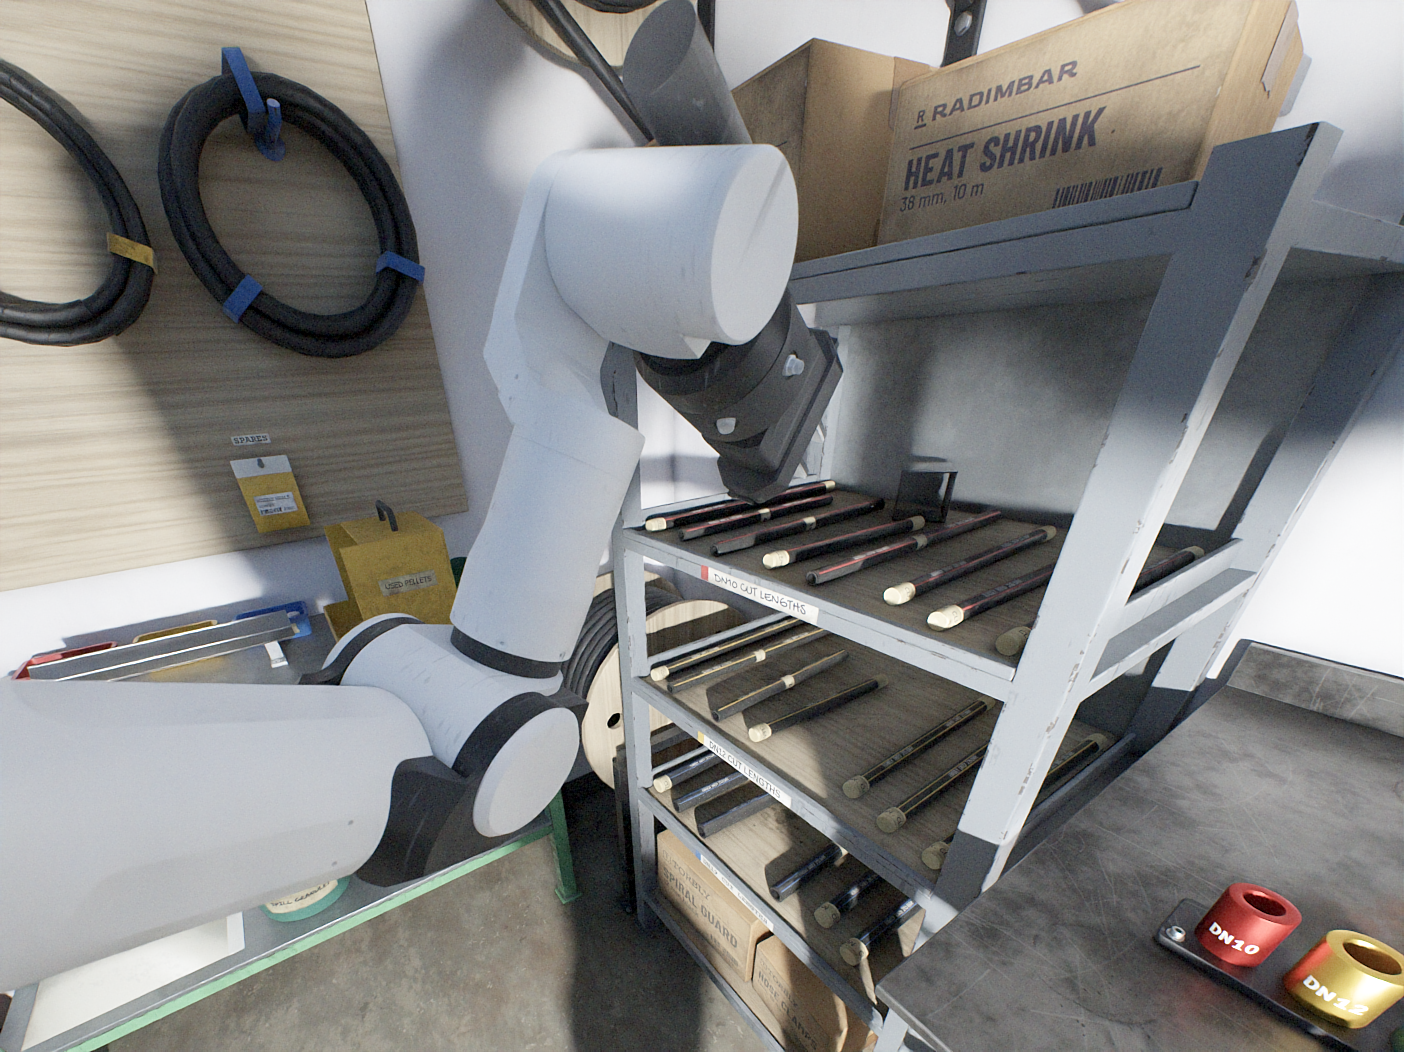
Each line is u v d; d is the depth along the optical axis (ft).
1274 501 1.974
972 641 1.672
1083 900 1.478
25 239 2.536
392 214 3.004
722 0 3.240
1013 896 1.499
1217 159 0.922
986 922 1.436
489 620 0.926
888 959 2.726
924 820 2.282
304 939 3.730
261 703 0.681
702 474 4.734
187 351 2.975
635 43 0.735
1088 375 2.356
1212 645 2.237
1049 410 2.508
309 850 0.676
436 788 0.787
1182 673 2.345
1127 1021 1.213
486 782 0.825
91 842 0.471
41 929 0.454
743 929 3.543
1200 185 0.947
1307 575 2.094
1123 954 1.345
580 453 0.849
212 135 2.704
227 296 2.769
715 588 5.096
